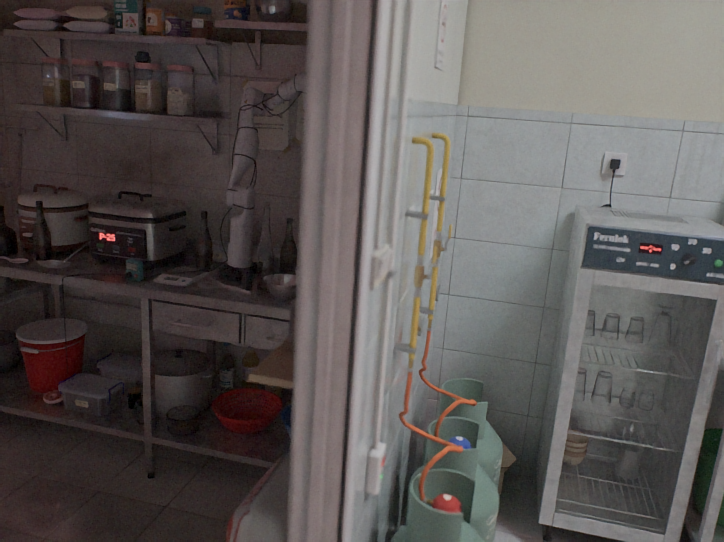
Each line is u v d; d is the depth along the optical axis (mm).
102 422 2665
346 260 1236
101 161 3016
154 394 2556
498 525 2489
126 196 2731
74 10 2640
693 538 2185
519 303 2665
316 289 1267
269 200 2844
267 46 2680
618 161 2406
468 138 2559
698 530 2220
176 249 2730
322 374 1295
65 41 2915
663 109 2355
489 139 2539
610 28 2337
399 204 1563
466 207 2627
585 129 2440
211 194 2910
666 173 2404
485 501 1977
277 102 2545
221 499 2533
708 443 2397
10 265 2555
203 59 2637
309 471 1373
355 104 1160
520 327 2689
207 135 2846
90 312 3241
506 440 2826
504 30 2430
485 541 1995
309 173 1213
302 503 1398
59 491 2514
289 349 1635
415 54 1517
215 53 2727
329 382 1308
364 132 1190
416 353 2269
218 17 2704
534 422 2773
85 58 2910
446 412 2012
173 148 2904
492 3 2418
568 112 2442
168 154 2917
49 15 2676
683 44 2289
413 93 1557
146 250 2586
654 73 2335
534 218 2567
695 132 2348
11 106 2780
